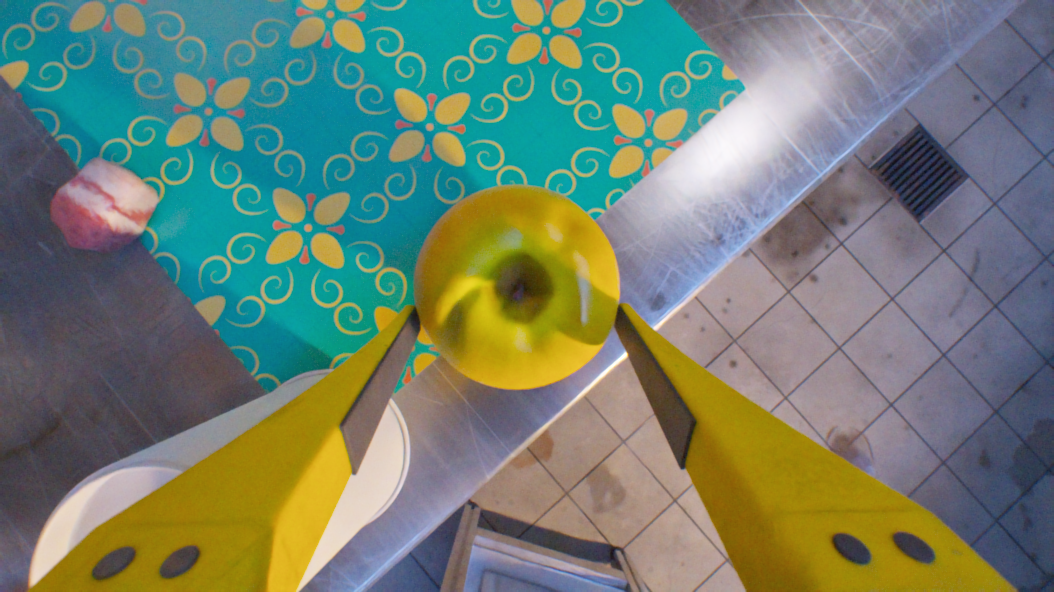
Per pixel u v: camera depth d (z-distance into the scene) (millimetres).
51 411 185
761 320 998
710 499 77
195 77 194
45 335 187
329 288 189
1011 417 992
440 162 194
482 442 187
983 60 1048
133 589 51
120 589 51
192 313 189
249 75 195
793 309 1001
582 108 196
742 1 202
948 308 1006
